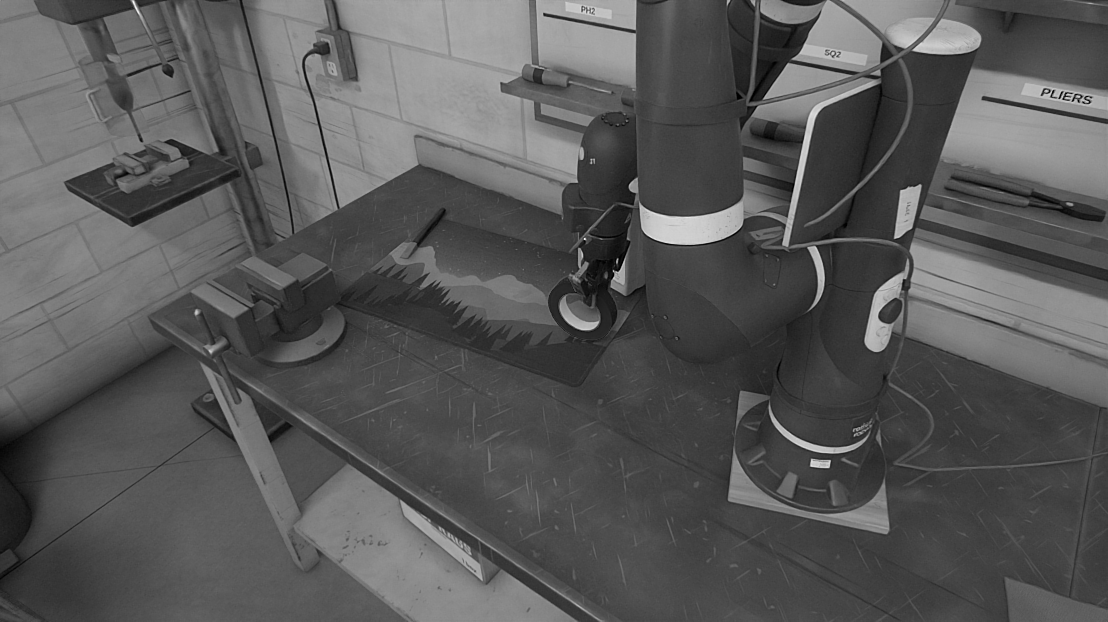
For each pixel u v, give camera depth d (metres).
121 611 1.827
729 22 0.783
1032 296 1.087
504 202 1.650
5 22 1.901
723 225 0.691
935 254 1.144
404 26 1.601
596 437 1.082
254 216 2.071
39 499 2.113
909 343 1.227
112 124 2.209
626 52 1.262
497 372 1.201
